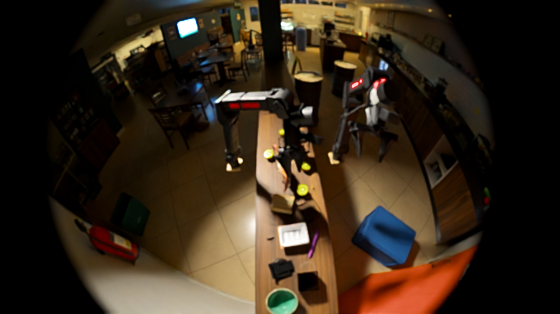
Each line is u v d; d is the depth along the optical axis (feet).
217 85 13.410
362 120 8.886
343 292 3.606
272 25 5.729
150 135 9.692
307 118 1.496
